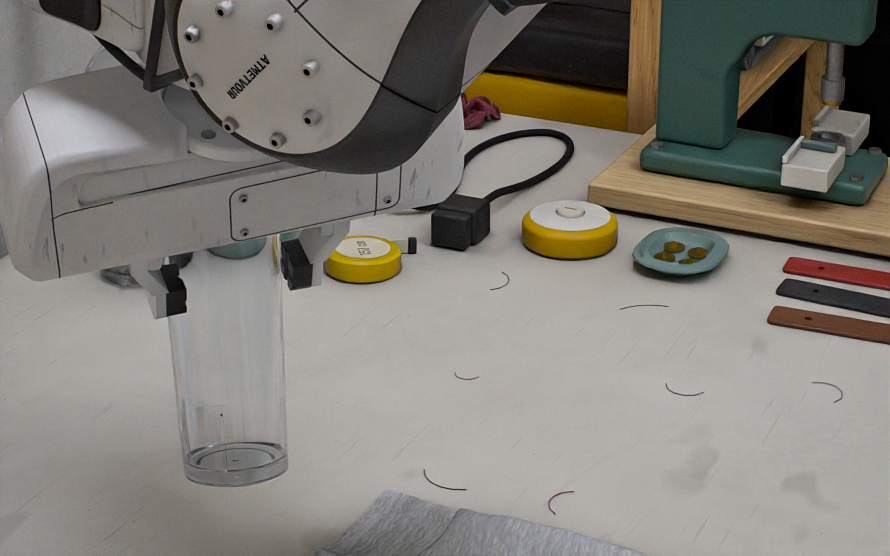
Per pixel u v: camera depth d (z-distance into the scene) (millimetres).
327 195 713
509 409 964
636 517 858
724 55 1213
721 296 1104
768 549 830
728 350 1032
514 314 1080
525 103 1554
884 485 884
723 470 901
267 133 490
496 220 1226
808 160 1177
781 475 895
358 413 960
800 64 2435
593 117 1529
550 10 1577
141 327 1063
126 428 944
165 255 701
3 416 955
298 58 468
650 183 1233
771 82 1733
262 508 867
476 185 1290
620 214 1236
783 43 1827
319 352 1031
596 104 1523
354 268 1117
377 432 940
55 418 954
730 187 1226
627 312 1082
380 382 995
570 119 1540
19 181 646
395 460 912
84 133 644
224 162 681
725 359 1021
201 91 495
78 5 637
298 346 1039
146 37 623
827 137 1231
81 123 648
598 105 1523
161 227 688
